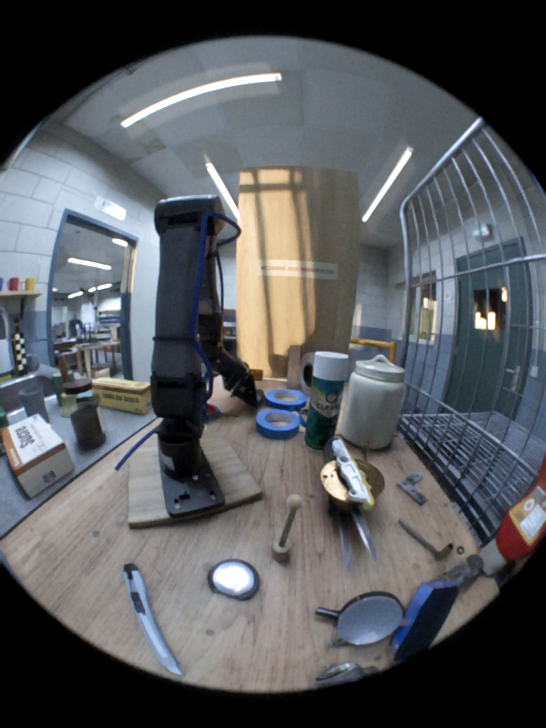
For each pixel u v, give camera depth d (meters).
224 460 0.287
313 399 0.333
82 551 0.076
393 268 2.758
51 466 0.145
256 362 0.798
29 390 0.233
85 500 0.146
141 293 1.747
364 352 3.399
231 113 0.600
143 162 0.984
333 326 0.693
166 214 0.180
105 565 0.077
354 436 0.348
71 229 1.658
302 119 0.650
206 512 0.188
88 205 0.800
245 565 0.122
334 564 0.123
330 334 0.706
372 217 1.988
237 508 0.206
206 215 0.183
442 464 0.276
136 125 0.467
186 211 0.179
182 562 0.118
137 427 0.361
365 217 1.970
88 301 6.516
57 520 0.091
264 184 0.525
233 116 0.636
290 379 0.690
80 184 0.602
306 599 0.085
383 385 0.307
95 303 3.904
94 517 0.129
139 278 1.674
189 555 0.128
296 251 0.613
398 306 2.844
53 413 0.311
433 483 0.207
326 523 0.182
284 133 0.841
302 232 0.583
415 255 2.012
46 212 0.457
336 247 0.583
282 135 0.868
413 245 2.006
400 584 0.073
